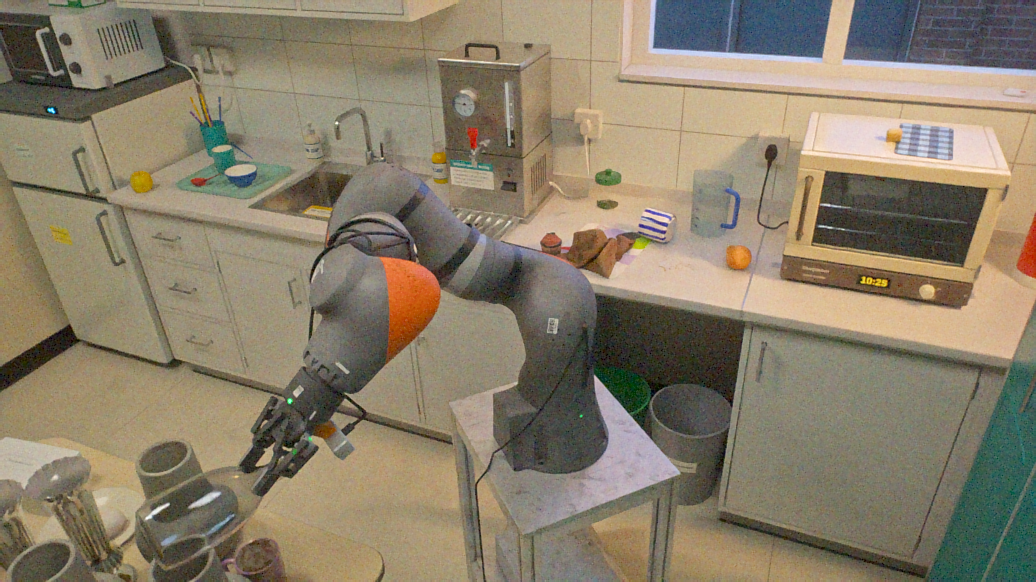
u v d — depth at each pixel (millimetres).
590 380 1549
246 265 2566
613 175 2325
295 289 2525
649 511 2377
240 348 2825
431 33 2454
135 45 2733
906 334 1715
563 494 1539
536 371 1483
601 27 2217
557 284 1431
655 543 1708
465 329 2296
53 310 3224
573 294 1422
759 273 1980
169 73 2838
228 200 2548
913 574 2131
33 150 2713
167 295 2845
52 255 3013
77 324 3206
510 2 2292
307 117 2844
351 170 2739
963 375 1724
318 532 1431
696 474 2299
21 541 1197
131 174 2617
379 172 1314
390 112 2678
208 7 2374
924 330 1726
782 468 2071
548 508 1508
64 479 1248
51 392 3041
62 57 2607
